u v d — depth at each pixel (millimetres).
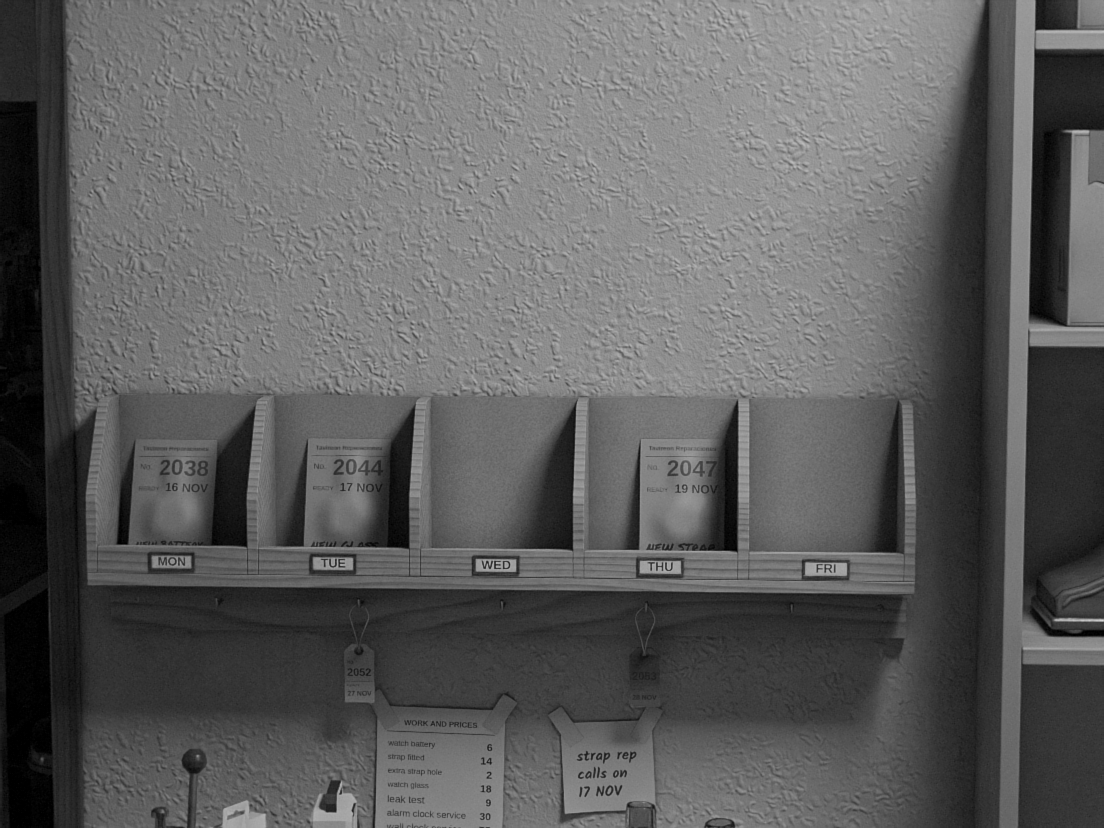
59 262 2853
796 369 2821
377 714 2895
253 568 2760
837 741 2866
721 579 2728
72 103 2840
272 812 2920
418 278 2837
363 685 2857
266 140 2831
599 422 2834
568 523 2850
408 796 2905
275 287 2849
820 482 2826
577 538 2733
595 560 2734
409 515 2742
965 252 2793
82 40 2831
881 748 2864
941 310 2802
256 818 2691
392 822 2909
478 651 2882
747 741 2873
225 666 2904
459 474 2852
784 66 2783
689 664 2868
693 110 2795
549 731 2887
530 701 2885
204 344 2862
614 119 2802
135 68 2831
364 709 2899
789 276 2809
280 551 2756
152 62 2829
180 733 2917
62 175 2841
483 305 2836
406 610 2862
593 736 2882
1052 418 2790
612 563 2733
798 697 2864
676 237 2813
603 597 2845
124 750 2924
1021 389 2553
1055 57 2745
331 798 2705
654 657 2831
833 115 2786
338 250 2840
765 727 2870
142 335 2866
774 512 2833
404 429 2850
